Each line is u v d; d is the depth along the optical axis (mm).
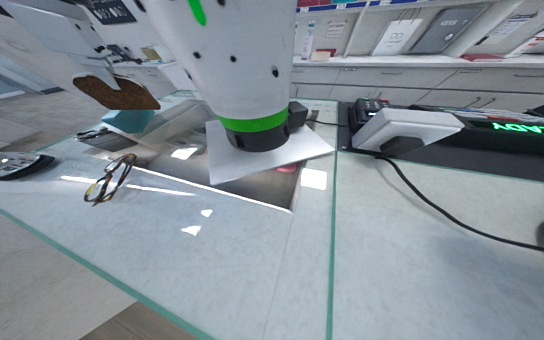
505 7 638
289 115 212
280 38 92
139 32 1368
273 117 164
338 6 736
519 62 681
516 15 712
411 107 327
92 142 228
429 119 157
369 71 899
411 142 161
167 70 1408
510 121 211
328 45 1050
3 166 207
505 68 715
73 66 1862
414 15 802
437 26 788
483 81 791
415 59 841
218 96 124
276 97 137
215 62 93
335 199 172
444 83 851
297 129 274
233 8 69
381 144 202
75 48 159
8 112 2552
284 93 143
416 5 668
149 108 287
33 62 1601
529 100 818
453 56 822
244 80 107
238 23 74
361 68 894
